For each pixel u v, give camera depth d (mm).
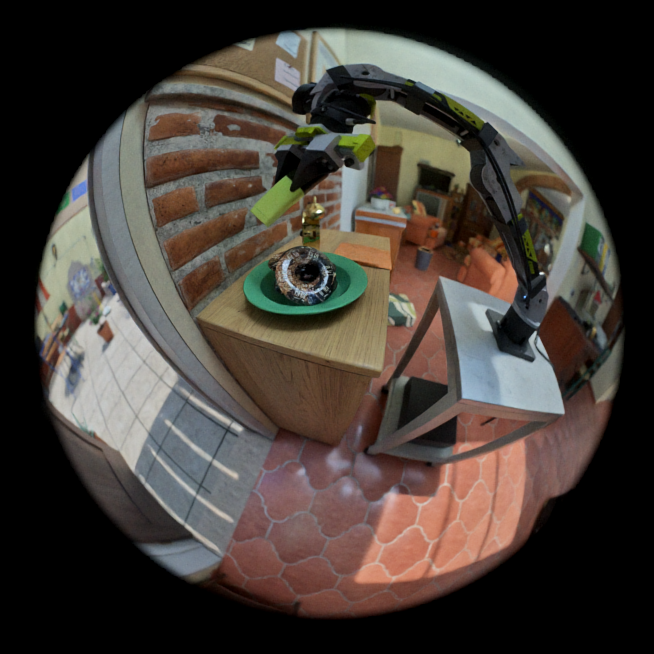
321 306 255
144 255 148
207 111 92
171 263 199
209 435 751
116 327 1299
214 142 157
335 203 936
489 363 247
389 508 519
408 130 2356
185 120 74
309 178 183
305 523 470
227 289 342
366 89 91
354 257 441
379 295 331
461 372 239
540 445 458
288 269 254
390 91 88
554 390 163
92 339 1045
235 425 826
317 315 284
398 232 1430
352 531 437
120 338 1174
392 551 311
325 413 392
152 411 747
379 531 424
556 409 129
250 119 184
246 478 614
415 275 2176
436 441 521
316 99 112
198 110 76
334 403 328
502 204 138
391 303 1455
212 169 191
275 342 242
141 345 1155
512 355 255
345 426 431
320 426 509
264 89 129
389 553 304
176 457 587
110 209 62
